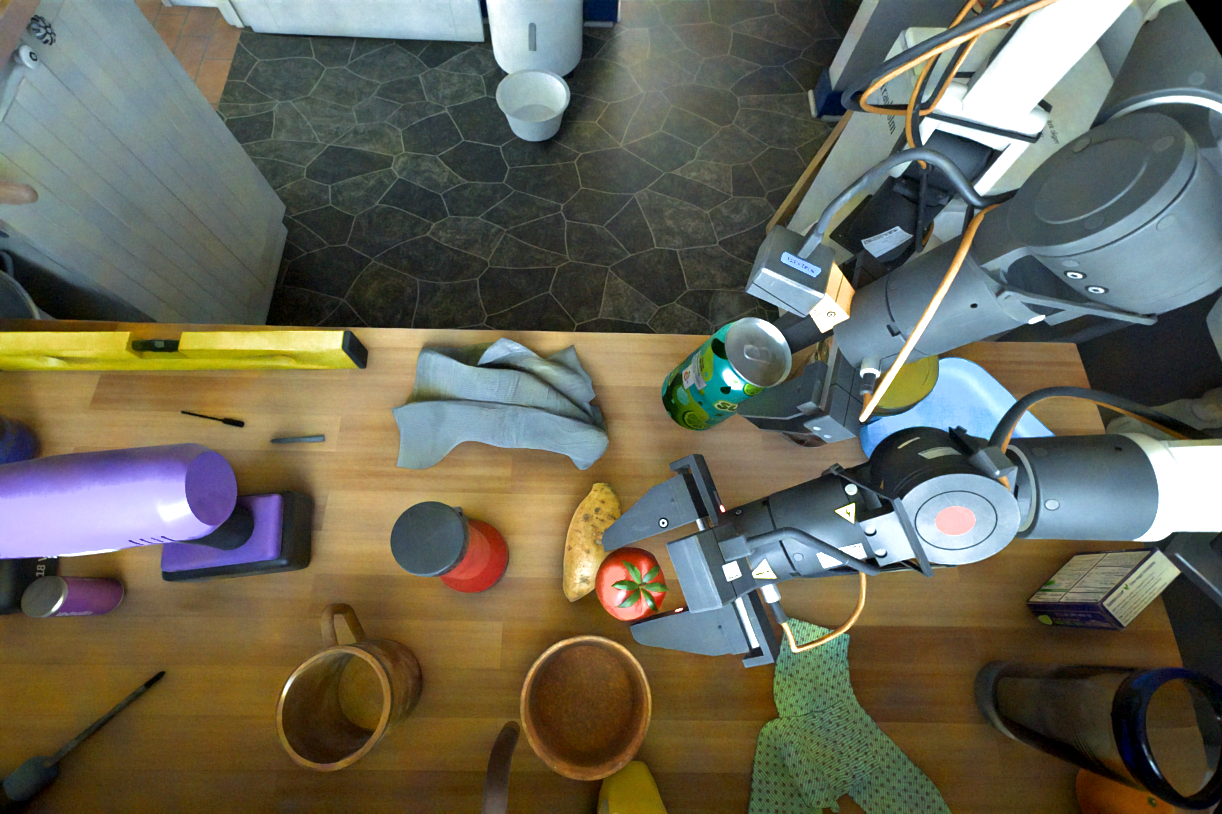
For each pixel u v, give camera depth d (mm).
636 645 475
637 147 1821
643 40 1999
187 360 533
